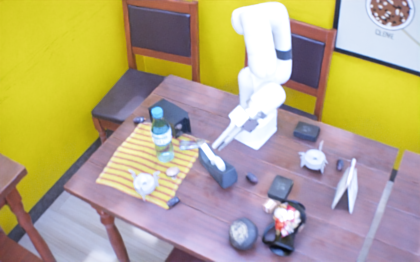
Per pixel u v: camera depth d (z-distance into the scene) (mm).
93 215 2393
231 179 1497
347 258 1302
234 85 2573
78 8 2164
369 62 2032
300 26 1976
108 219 1705
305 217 1333
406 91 2026
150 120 1746
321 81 2064
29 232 1629
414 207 1409
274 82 1371
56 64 2162
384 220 1384
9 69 1907
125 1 2278
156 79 2419
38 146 2230
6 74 1901
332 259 1304
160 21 2261
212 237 1383
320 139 1641
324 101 2321
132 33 2376
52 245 2269
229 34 2345
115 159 1625
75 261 2199
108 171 1588
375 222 2263
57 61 2161
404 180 1487
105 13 2354
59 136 2350
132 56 2473
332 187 1491
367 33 1917
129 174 1574
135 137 1696
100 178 1567
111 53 2514
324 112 2369
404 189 1461
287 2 2045
